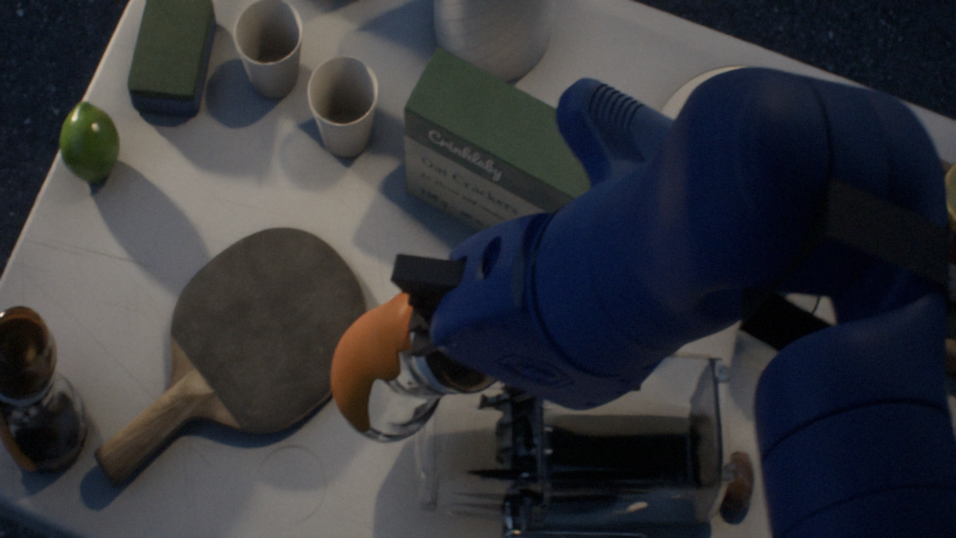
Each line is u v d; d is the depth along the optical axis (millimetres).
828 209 527
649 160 651
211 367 1274
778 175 528
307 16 1434
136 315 1307
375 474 1257
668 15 1447
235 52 1416
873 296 555
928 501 484
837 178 536
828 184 533
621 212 641
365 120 1326
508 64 1388
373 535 1236
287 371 1277
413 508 1247
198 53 1377
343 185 1363
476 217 1330
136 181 1359
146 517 1236
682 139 561
